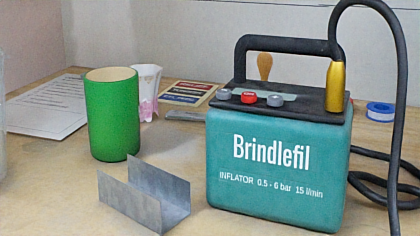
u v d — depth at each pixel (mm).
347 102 480
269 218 489
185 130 727
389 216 394
